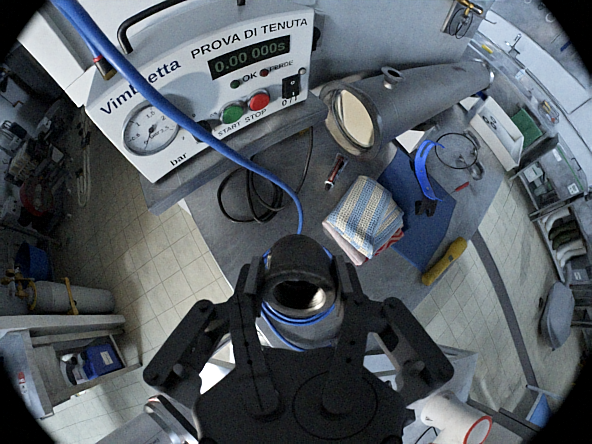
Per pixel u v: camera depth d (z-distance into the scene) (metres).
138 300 1.156
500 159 0.577
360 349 0.073
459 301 1.196
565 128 0.787
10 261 0.532
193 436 0.219
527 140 1.020
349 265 0.137
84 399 0.737
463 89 0.457
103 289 1.148
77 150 1.598
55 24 0.066
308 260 0.123
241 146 0.248
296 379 0.067
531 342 0.962
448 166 0.545
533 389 0.687
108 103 0.107
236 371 0.064
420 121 0.428
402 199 0.506
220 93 0.184
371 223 0.450
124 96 0.115
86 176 1.470
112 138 0.136
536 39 0.610
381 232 0.454
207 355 0.091
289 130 0.270
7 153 0.782
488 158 0.585
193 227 1.342
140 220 1.344
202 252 1.292
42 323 0.392
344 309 0.108
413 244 0.468
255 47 0.155
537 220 1.325
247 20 0.125
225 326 0.102
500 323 1.094
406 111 0.372
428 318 1.168
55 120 1.330
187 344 0.077
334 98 0.434
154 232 1.320
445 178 0.535
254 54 0.162
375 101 0.342
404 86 0.365
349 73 0.512
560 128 0.842
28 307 0.418
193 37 0.115
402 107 0.364
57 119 1.350
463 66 0.473
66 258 1.185
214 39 0.125
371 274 0.447
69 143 1.653
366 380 0.063
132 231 1.314
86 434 0.586
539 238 1.366
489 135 0.573
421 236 0.475
